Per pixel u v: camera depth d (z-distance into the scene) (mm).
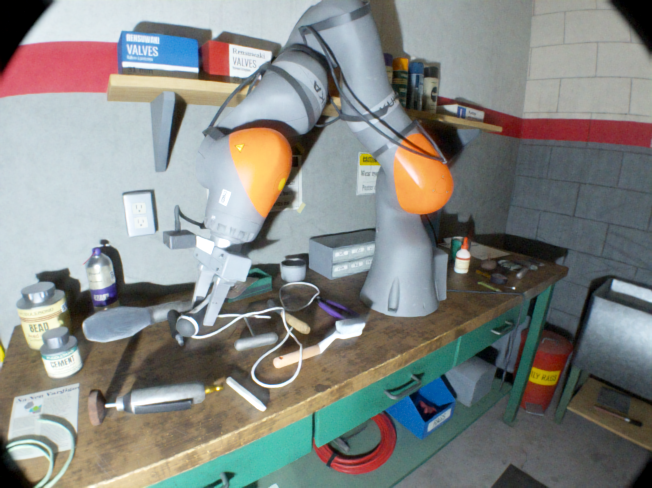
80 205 799
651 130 1444
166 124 743
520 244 2165
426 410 1368
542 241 2042
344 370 673
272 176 547
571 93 1741
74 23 668
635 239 1608
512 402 1595
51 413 499
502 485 1270
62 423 482
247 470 580
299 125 630
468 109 1361
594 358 1414
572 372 1505
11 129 656
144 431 493
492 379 1521
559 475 1297
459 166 1720
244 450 562
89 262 761
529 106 1955
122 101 786
